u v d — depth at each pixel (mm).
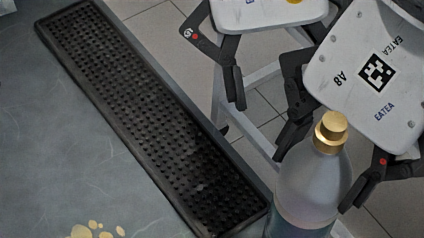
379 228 1801
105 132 846
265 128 1937
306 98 503
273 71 1780
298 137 531
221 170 820
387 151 478
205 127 849
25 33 923
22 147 829
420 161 478
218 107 1744
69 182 808
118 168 822
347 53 461
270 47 2093
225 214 795
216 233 782
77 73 886
